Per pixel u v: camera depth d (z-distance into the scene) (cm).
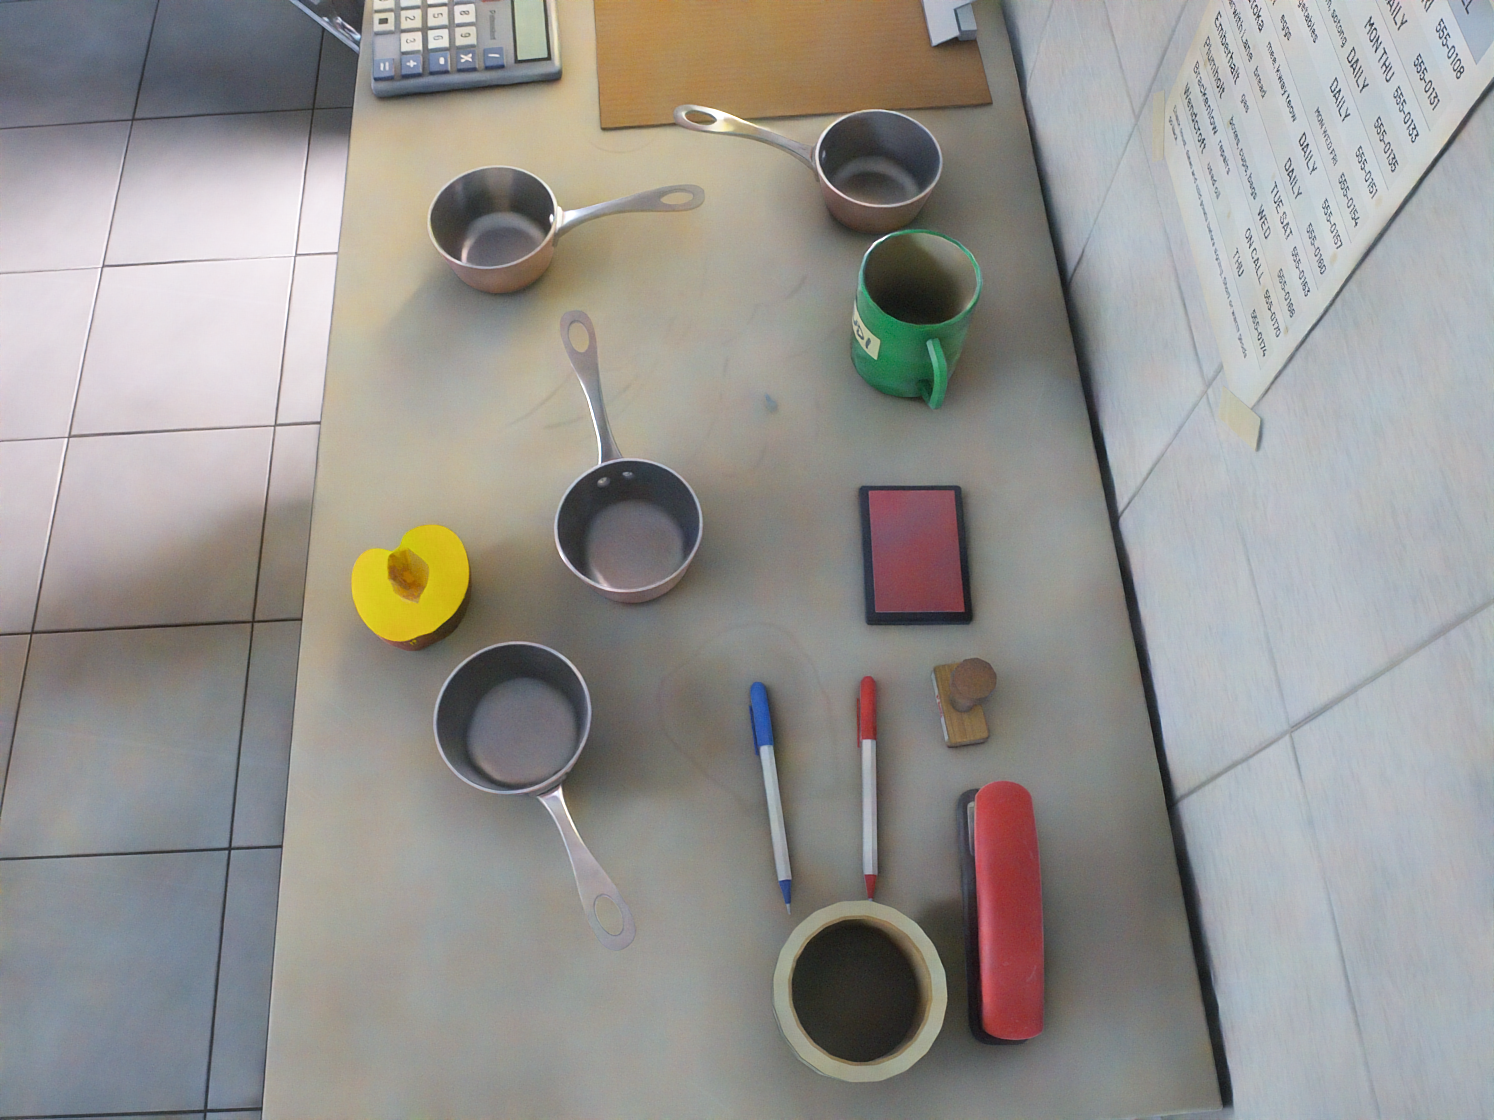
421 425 84.5
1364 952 53.0
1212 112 63.5
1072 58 86.8
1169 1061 68.0
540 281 89.5
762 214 92.1
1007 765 74.9
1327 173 52.3
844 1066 63.4
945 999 64.8
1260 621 62.0
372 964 69.9
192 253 181.3
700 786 74.3
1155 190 72.8
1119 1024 68.8
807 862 72.5
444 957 70.1
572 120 95.9
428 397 85.4
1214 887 69.4
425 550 76.4
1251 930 64.6
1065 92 88.9
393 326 87.8
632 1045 68.2
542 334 87.6
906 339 78.6
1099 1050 68.2
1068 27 87.2
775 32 99.5
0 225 183.4
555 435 84.2
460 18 97.7
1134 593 80.4
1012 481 83.0
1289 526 58.3
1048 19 91.9
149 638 156.2
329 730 75.5
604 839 72.9
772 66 98.0
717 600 79.3
